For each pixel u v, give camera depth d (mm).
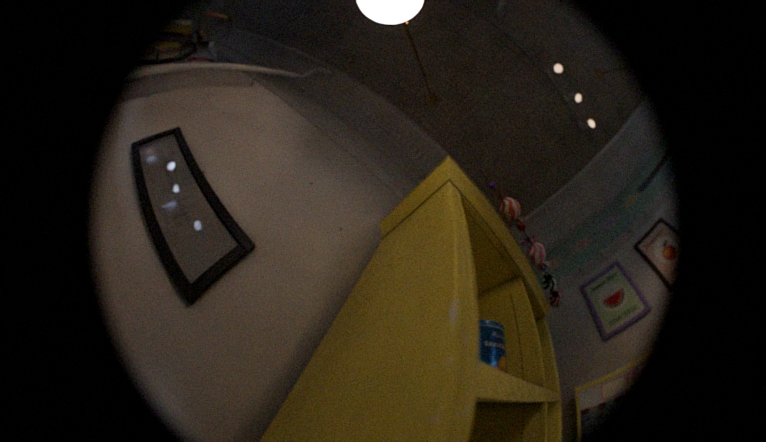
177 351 104
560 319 776
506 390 102
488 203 520
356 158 1055
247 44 1197
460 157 1575
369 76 1383
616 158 594
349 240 619
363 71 1363
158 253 161
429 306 158
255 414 134
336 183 770
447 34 879
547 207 1386
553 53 510
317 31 1109
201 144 363
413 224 455
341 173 846
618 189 610
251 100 707
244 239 347
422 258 258
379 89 1445
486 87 1083
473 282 180
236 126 530
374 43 1133
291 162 653
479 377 98
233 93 623
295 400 165
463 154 1546
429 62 1129
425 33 937
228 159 435
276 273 381
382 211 873
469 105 1253
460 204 378
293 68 1405
